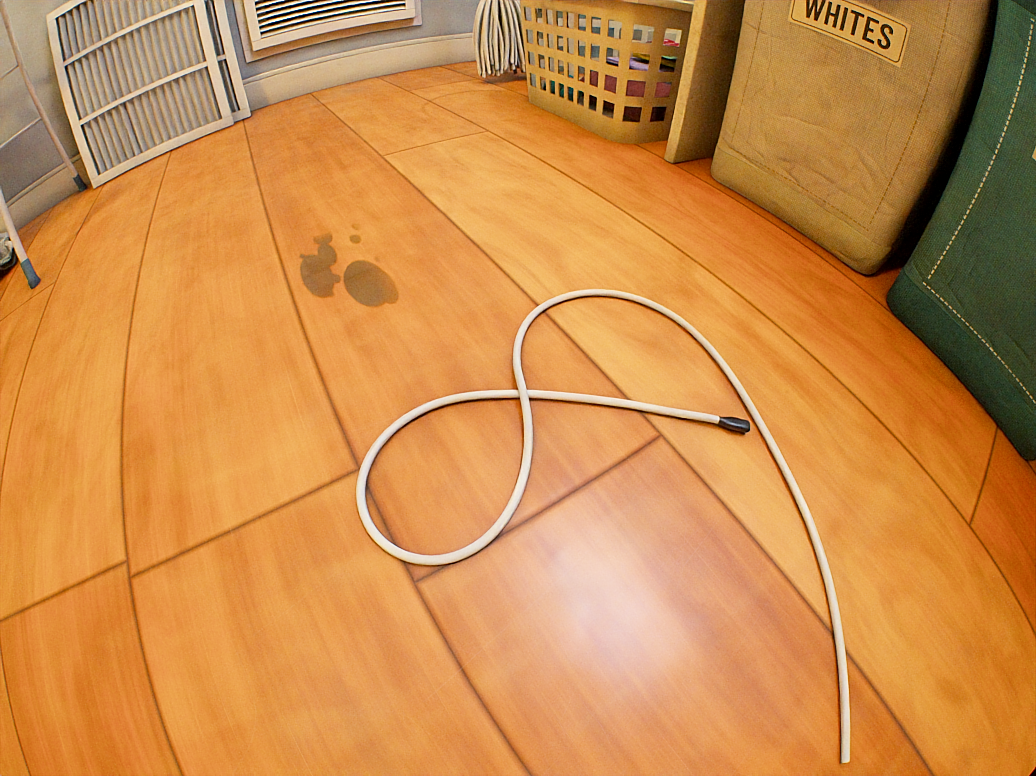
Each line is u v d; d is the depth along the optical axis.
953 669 0.155
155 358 0.338
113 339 0.356
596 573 0.233
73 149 0.644
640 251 0.435
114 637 0.182
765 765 0.152
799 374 0.330
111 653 0.175
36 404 0.298
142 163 0.736
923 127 0.273
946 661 0.162
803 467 0.273
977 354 0.294
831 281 0.422
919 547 0.222
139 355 0.340
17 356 0.343
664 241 0.450
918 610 0.192
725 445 0.287
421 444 0.288
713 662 0.196
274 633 0.204
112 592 0.202
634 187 0.534
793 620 0.206
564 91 0.673
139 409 0.300
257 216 0.496
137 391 0.312
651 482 0.270
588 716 0.182
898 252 0.490
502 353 0.341
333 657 0.199
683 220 0.483
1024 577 0.178
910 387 0.321
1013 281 0.229
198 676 0.180
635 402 0.303
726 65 0.494
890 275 0.445
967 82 0.203
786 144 0.438
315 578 0.227
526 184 0.529
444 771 0.163
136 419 0.293
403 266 0.414
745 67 0.423
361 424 0.297
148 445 0.278
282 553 0.235
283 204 0.513
